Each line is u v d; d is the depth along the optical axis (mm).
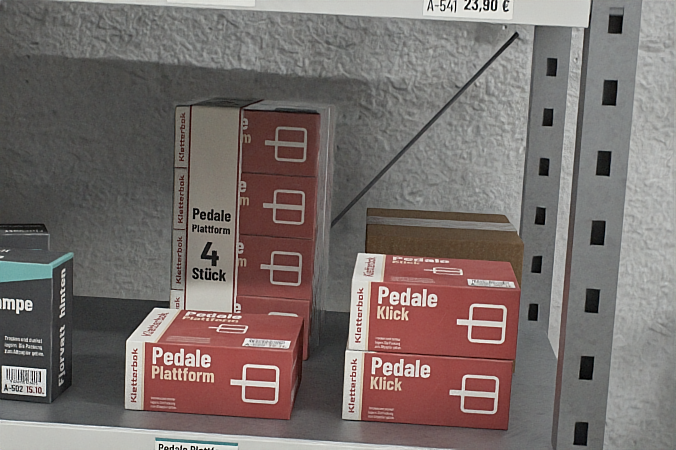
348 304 1516
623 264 1496
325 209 1230
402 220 1245
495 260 1160
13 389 1027
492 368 1009
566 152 1474
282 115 1150
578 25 906
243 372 1010
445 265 1080
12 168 1496
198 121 1157
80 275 1520
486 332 1007
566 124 1473
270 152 1156
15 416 992
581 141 922
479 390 1012
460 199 1486
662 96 1462
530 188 1317
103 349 1189
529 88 1468
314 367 1165
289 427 998
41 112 1488
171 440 972
